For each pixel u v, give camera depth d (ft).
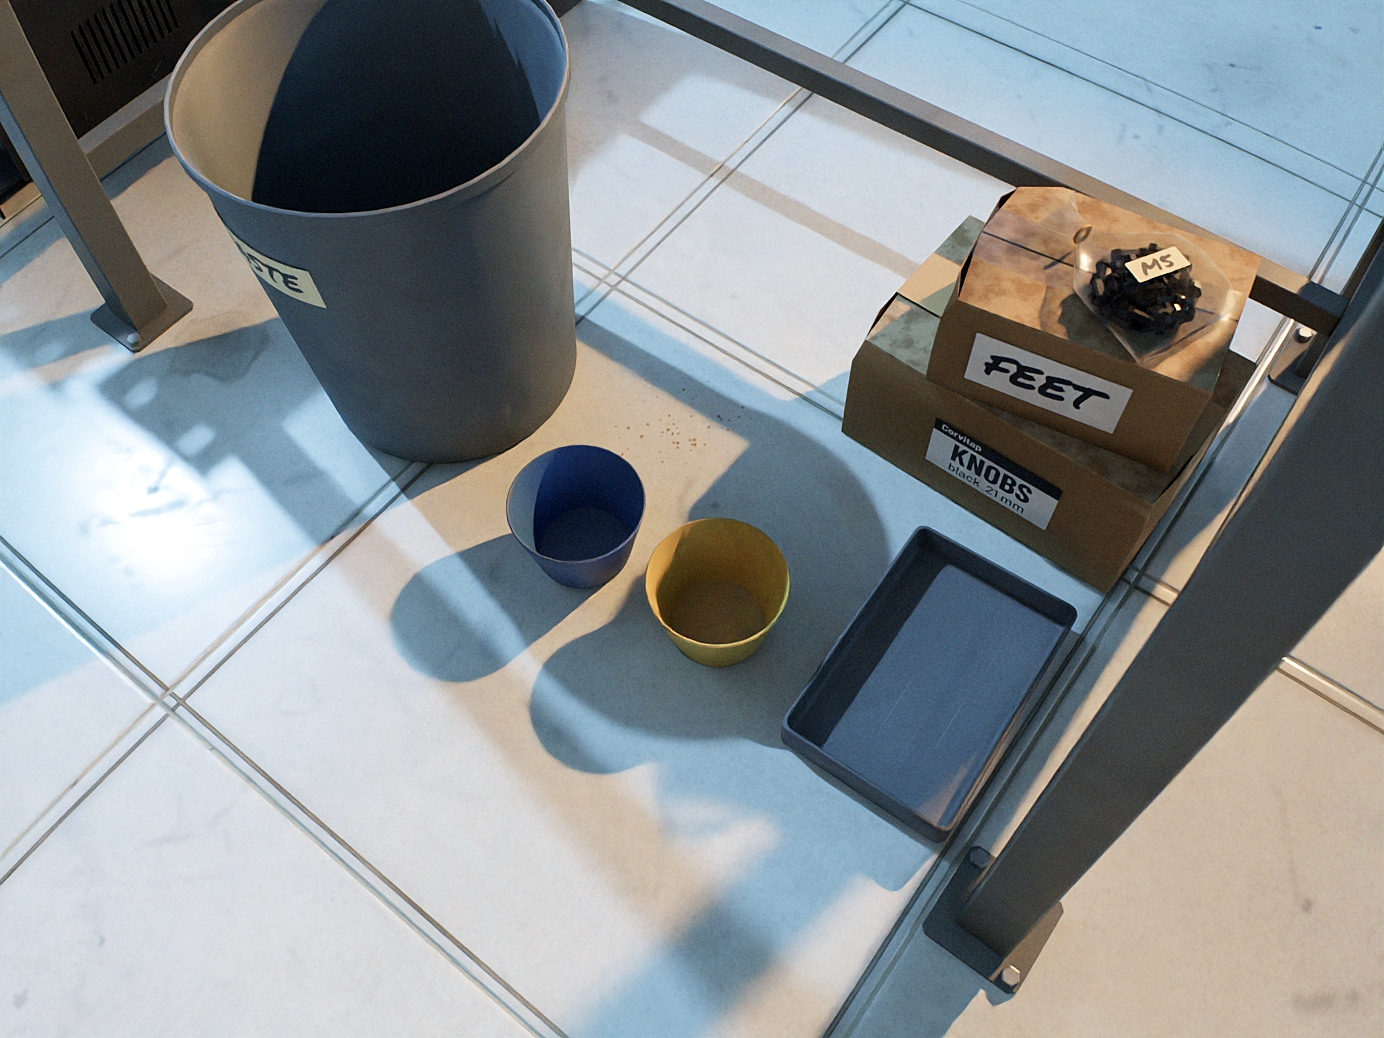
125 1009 2.440
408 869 2.585
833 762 2.591
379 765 2.713
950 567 2.932
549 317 2.899
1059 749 2.688
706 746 2.713
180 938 2.518
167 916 2.544
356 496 3.107
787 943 2.481
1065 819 1.810
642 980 2.450
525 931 2.509
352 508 3.088
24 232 3.668
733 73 3.965
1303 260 3.457
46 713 2.803
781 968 2.455
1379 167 3.666
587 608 2.911
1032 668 2.784
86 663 2.871
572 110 3.889
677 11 3.269
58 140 2.888
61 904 2.559
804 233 3.569
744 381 3.277
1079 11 4.095
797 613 2.888
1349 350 0.923
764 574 2.827
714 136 3.806
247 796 2.683
